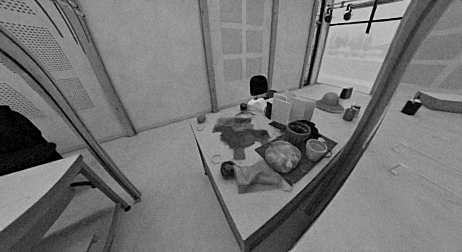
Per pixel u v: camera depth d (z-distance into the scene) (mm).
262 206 448
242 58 2669
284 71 3591
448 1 268
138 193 1087
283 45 3155
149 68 1837
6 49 434
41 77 497
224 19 2135
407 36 326
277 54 3171
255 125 967
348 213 298
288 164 550
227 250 774
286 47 3243
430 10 285
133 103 1899
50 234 807
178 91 2229
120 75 1660
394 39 2510
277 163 564
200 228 899
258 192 499
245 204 457
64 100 581
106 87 1552
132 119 1979
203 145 772
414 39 317
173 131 2137
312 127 846
